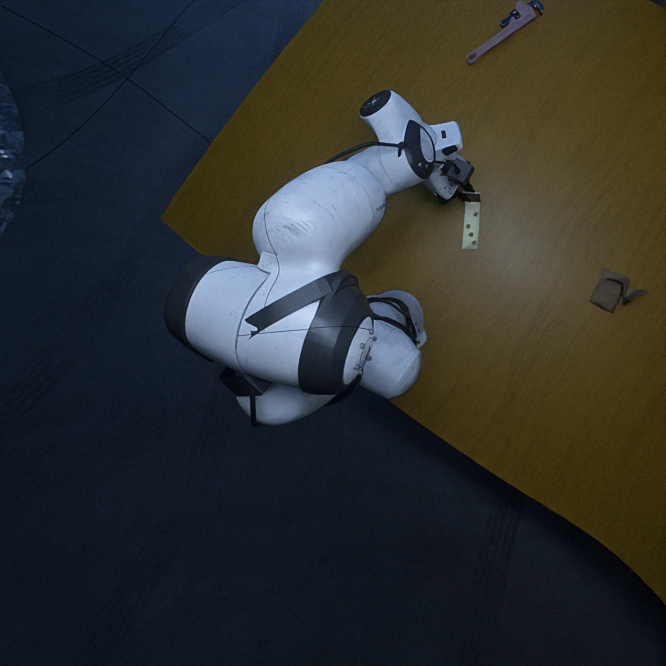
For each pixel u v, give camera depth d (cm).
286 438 170.7
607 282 105.9
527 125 116.1
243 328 39.1
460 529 162.2
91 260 187.2
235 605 161.3
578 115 116.1
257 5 208.4
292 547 162.8
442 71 119.8
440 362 105.6
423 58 120.7
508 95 117.8
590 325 106.0
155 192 192.2
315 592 160.2
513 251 110.0
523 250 109.9
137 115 199.9
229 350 39.1
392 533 162.6
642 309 106.3
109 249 187.9
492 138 115.7
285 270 42.9
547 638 155.5
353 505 165.0
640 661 154.6
